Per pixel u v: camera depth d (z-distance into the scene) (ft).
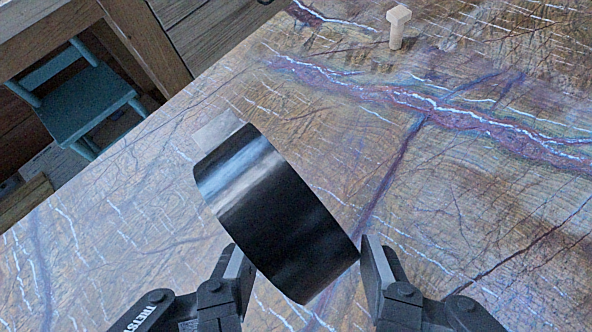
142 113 3.407
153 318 0.320
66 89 3.338
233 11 2.940
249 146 0.445
